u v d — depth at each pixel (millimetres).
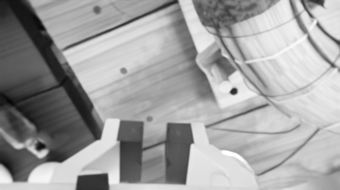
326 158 422
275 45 176
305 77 185
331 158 422
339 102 192
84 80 358
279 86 190
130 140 119
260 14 163
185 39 344
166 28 338
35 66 454
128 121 130
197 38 332
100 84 361
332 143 412
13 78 460
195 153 119
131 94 369
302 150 415
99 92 365
